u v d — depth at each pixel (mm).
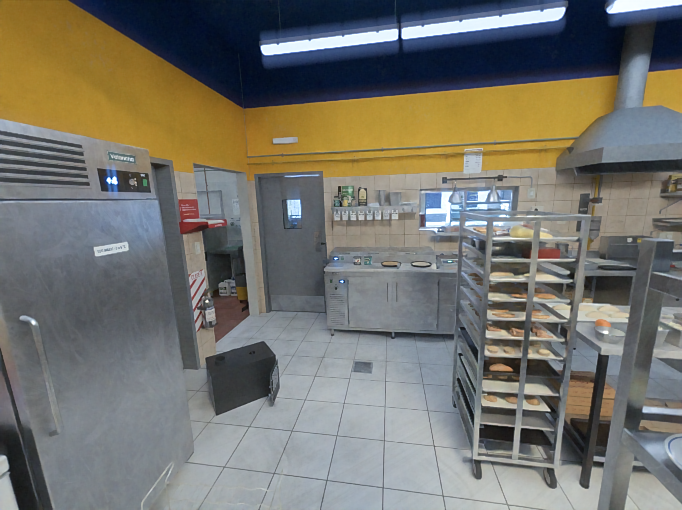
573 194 3488
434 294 3282
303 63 3690
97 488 1253
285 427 2192
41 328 1049
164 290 1613
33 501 1098
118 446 1346
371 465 1860
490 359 1763
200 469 1870
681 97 3152
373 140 3734
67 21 1797
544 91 3337
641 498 1623
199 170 5537
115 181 1334
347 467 1851
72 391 1151
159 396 1581
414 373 2817
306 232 4169
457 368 2247
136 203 1435
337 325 3548
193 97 2929
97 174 1258
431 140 3625
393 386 2631
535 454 1908
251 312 4391
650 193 3363
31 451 1049
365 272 3359
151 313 1526
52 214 1082
